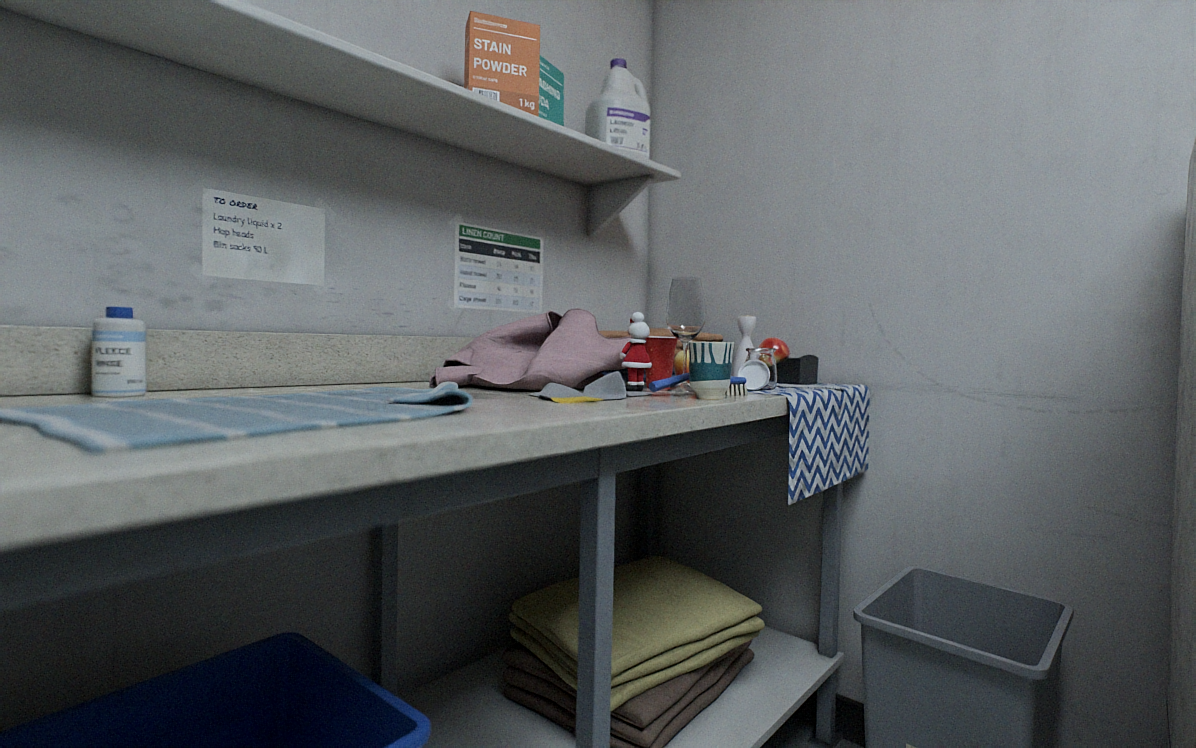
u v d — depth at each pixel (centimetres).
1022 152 131.2
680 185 189.7
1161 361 116.7
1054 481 127.5
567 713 121.2
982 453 136.1
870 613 118.2
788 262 166.4
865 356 152.9
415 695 131.9
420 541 138.4
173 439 51.6
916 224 145.1
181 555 47.5
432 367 137.3
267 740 96.8
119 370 88.7
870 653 112.6
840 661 152.2
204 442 53.2
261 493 47.5
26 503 37.6
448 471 60.4
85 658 94.7
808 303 162.7
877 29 150.9
